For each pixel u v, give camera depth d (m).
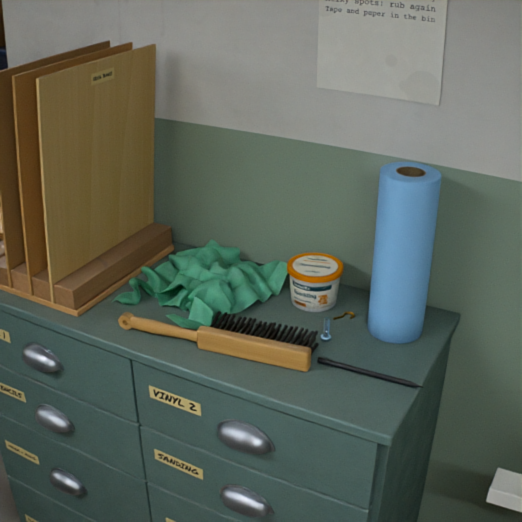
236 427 1.090
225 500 1.165
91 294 1.250
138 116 1.298
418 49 1.088
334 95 1.193
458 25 1.043
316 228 1.322
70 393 1.287
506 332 1.219
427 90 1.109
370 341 1.164
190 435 1.169
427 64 1.091
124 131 1.274
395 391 1.045
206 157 1.374
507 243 1.153
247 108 1.285
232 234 1.421
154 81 1.308
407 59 1.103
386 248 1.092
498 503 1.034
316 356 1.126
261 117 1.279
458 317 1.231
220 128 1.331
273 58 1.218
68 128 1.135
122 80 1.221
